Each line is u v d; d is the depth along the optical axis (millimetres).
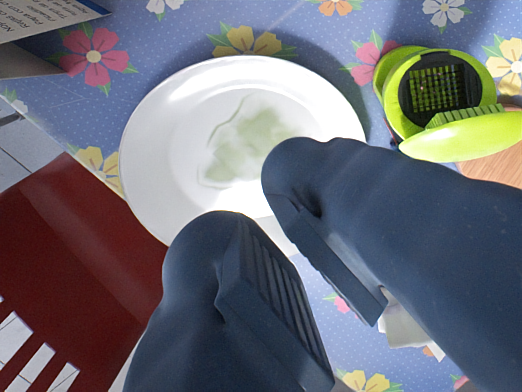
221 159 262
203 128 260
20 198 533
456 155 171
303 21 265
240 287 67
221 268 76
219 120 260
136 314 575
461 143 161
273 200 91
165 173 258
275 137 264
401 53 262
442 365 300
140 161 248
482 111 176
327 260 74
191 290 76
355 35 269
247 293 67
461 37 276
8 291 463
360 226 61
